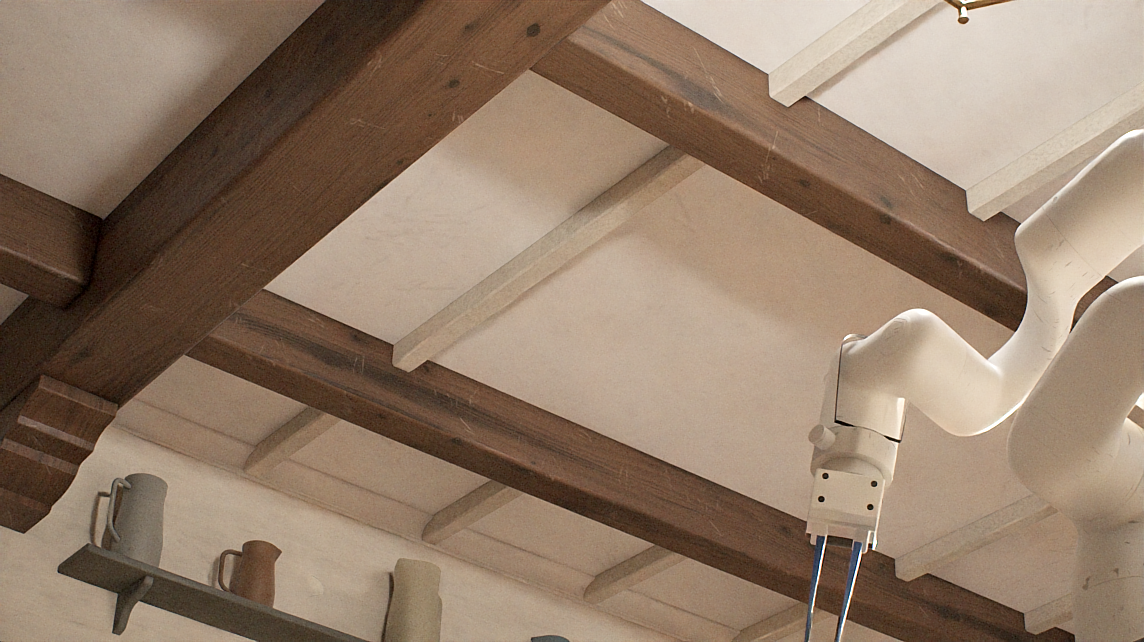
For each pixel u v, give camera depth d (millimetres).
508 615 5526
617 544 5540
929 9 3663
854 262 4360
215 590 4741
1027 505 5218
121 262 4098
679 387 4825
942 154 4027
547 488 4907
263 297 4515
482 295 4442
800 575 5281
